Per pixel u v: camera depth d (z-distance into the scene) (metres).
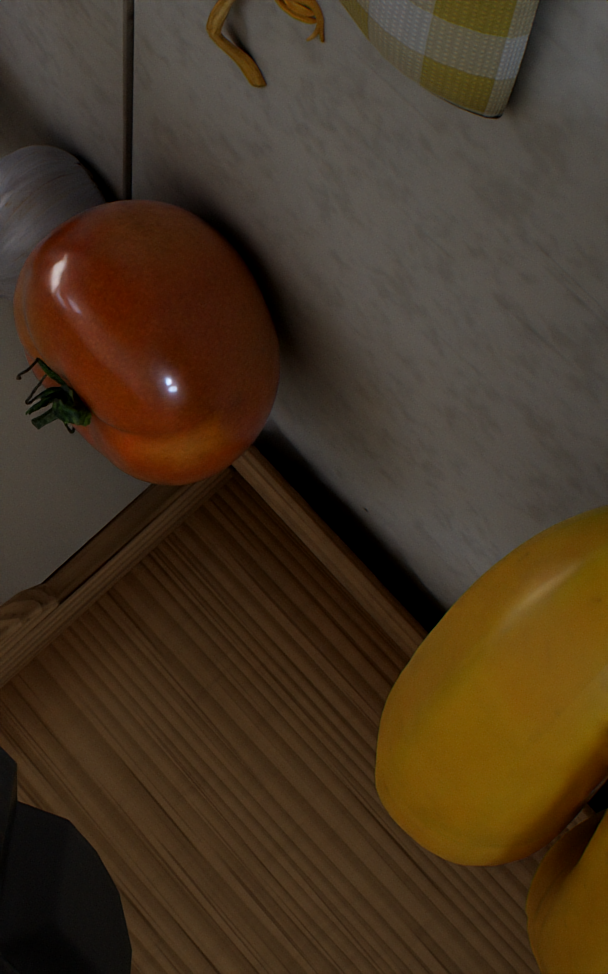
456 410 0.387
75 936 0.078
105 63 0.426
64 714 0.548
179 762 0.536
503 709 0.236
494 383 0.361
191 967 0.528
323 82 0.331
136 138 0.446
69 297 0.413
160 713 0.540
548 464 0.366
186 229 0.418
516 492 0.391
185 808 0.534
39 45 0.458
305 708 0.527
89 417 0.436
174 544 0.545
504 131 0.288
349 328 0.408
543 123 0.277
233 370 0.416
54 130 0.497
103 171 0.484
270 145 0.374
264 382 0.429
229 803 0.531
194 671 0.538
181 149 0.423
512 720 0.236
